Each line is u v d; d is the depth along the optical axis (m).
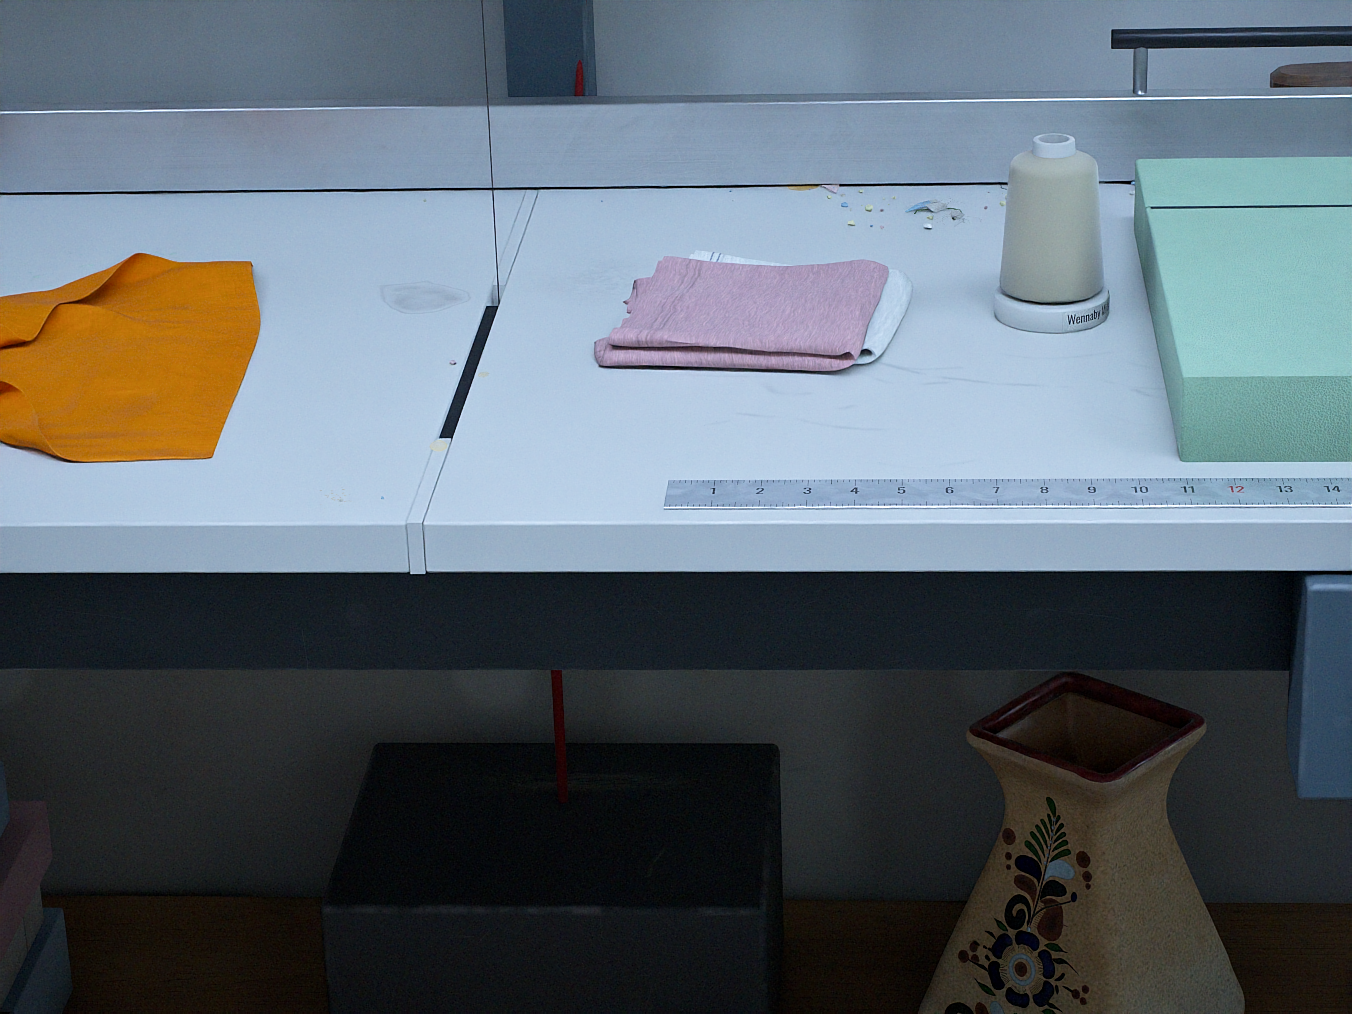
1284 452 1.754
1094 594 1.756
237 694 2.668
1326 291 1.860
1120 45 2.189
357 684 2.657
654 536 1.711
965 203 2.195
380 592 1.785
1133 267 2.062
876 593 1.765
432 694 2.656
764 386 1.887
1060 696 2.420
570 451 1.803
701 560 1.715
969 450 1.786
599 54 2.435
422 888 2.321
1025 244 1.944
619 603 1.778
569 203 2.224
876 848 2.685
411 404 1.879
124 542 1.733
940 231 2.142
